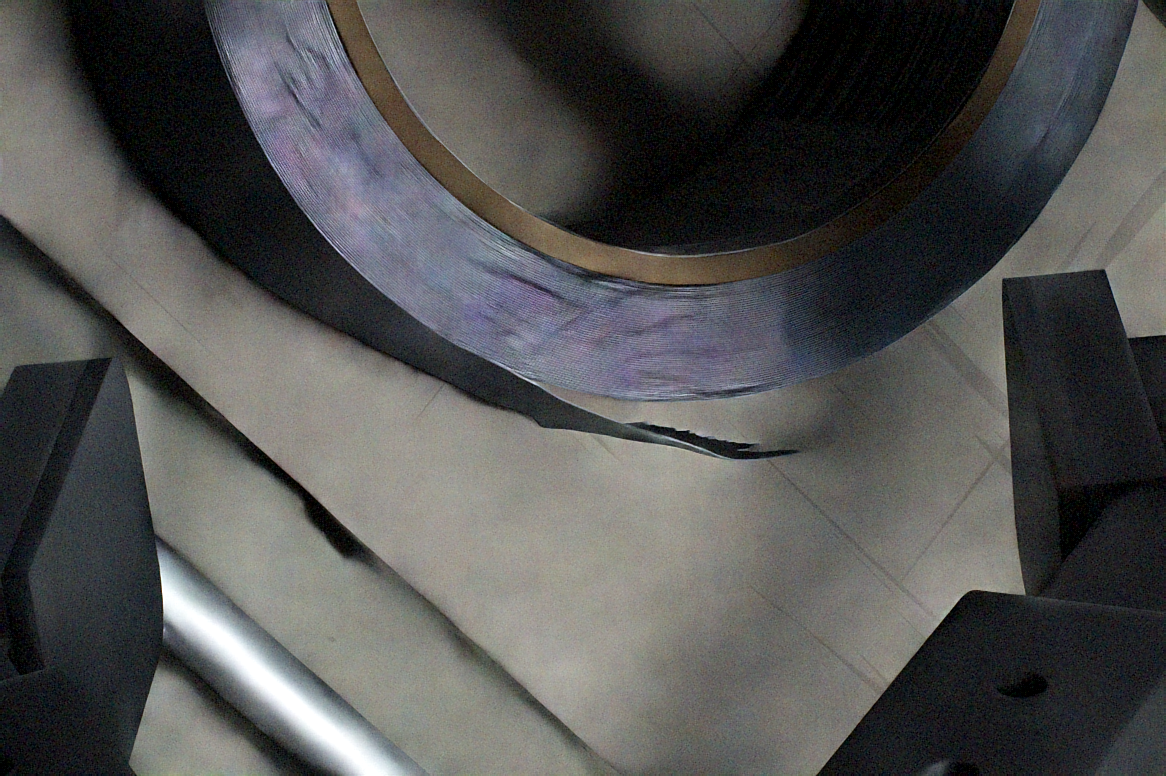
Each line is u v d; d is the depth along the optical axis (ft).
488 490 1.300
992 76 1.203
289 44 1.093
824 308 1.184
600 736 1.330
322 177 1.102
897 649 1.382
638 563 1.329
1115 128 1.401
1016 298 0.736
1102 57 1.222
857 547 1.370
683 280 1.160
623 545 1.326
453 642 1.238
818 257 1.181
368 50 1.104
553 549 1.313
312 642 1.212
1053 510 0.662
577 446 1.313
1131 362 0.698
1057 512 0.652
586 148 1.303
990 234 1.209
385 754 1.166
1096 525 0.623
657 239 1.228
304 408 1.265
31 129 1.212
